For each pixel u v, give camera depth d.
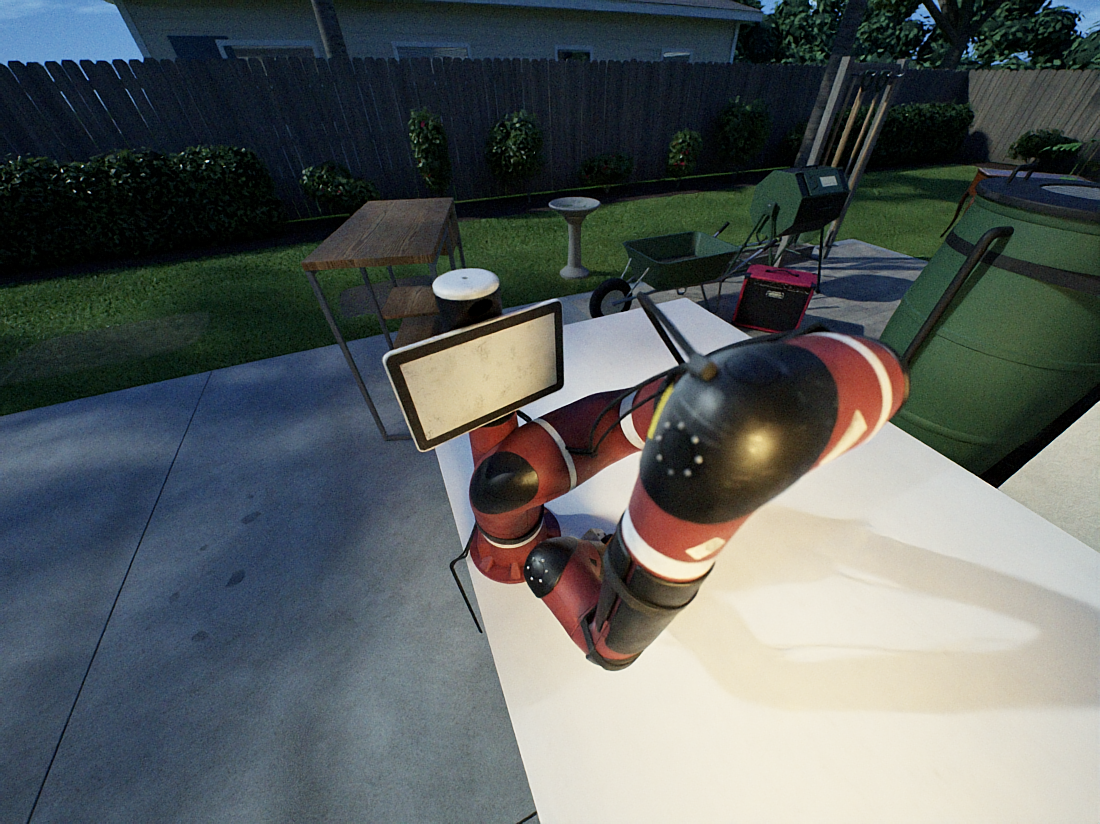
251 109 4.718
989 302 1.040
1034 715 0.619
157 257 4.448
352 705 1.211
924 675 0.666
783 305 2.827
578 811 0.545
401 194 5.932
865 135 8.032
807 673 0.671
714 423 0.226
